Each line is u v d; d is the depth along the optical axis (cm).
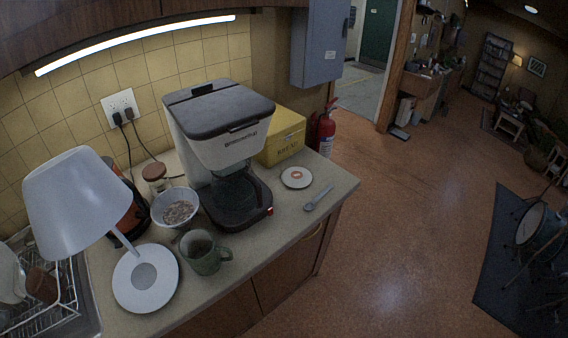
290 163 77.7
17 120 34.1
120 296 36.4
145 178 55.4
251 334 100.7
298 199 65.0
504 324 81.6
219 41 74.1
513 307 88.6
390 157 229.6
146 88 64.2
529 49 297.3
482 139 277.1
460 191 188.5
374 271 131.7
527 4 179.6
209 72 78.4
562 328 53.0
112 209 24.4
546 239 95.0
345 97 353.5
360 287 123.5
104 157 44.9
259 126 42.0
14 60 16.1
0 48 12.8
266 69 97.6
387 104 243.2
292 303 116.5
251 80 94.3
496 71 399.5
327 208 62.5
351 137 257.6
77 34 23.4
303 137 80.3
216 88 49.7
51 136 45.4
